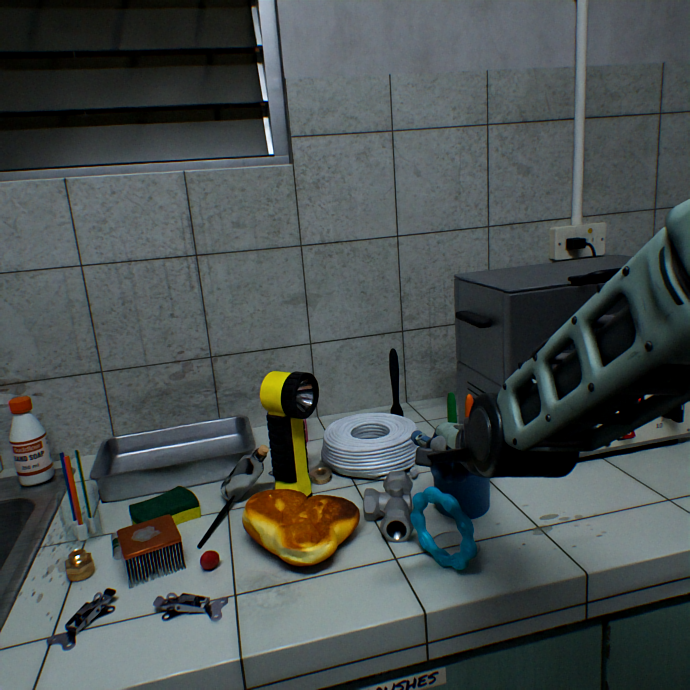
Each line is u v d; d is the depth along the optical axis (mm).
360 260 1172
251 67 2576
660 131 1269
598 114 1226
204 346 1134
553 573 687
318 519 757
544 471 523
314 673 623
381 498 813
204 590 705
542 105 1193
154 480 940
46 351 1068
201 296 1112
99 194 1032
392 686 660
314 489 921
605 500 831
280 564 742
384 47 1097
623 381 347
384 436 973
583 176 1249
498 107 1171
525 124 1193
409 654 647
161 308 1099
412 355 1246
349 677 635
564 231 1239
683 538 734
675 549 714
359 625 628
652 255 316
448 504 677
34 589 733
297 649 611
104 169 1054
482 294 922
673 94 1257
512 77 1165
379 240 1172
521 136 1196
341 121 1104
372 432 1035
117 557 778
